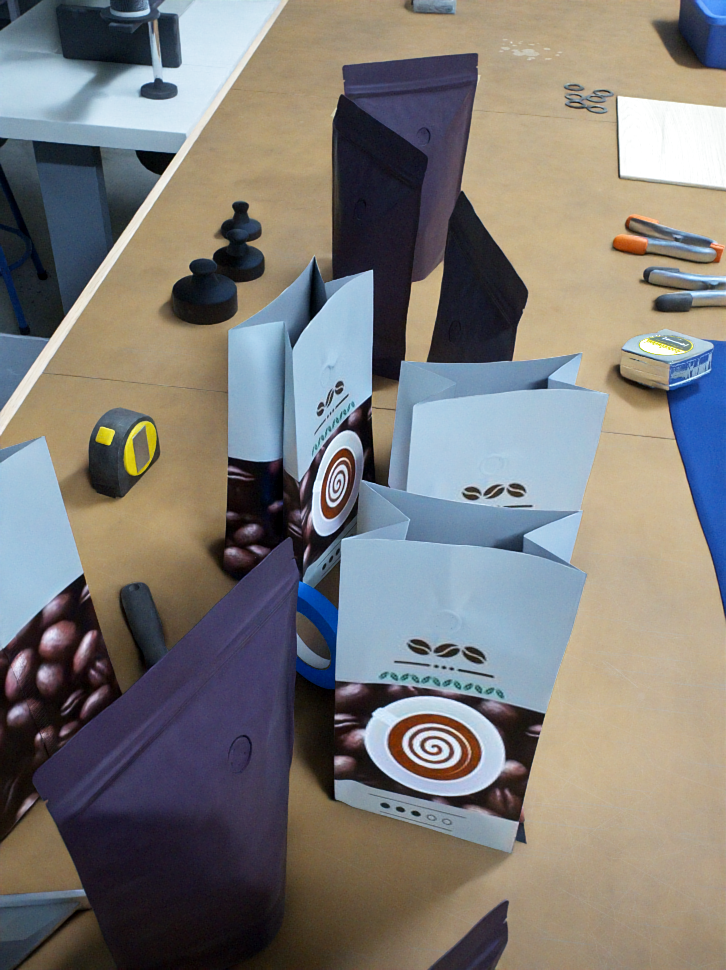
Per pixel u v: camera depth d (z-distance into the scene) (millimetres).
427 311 1282
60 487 985
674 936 665
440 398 674
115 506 967
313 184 1570
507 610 578
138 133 1720
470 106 1257
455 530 598
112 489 968
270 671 550
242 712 533
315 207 1505
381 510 588
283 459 783
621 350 1160
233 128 1735
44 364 1152
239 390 751
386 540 553
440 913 669
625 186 1621
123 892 507
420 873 691
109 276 1314
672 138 1775
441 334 898
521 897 681
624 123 1822
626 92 1979
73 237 1963
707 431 1106
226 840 537
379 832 713
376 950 648
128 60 1959
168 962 589
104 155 3551
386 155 1019
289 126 1755
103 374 1139
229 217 1466
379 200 1036
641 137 1771
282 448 792
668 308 1305
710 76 2082
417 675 621
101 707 754
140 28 1916
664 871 700
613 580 921
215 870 541
